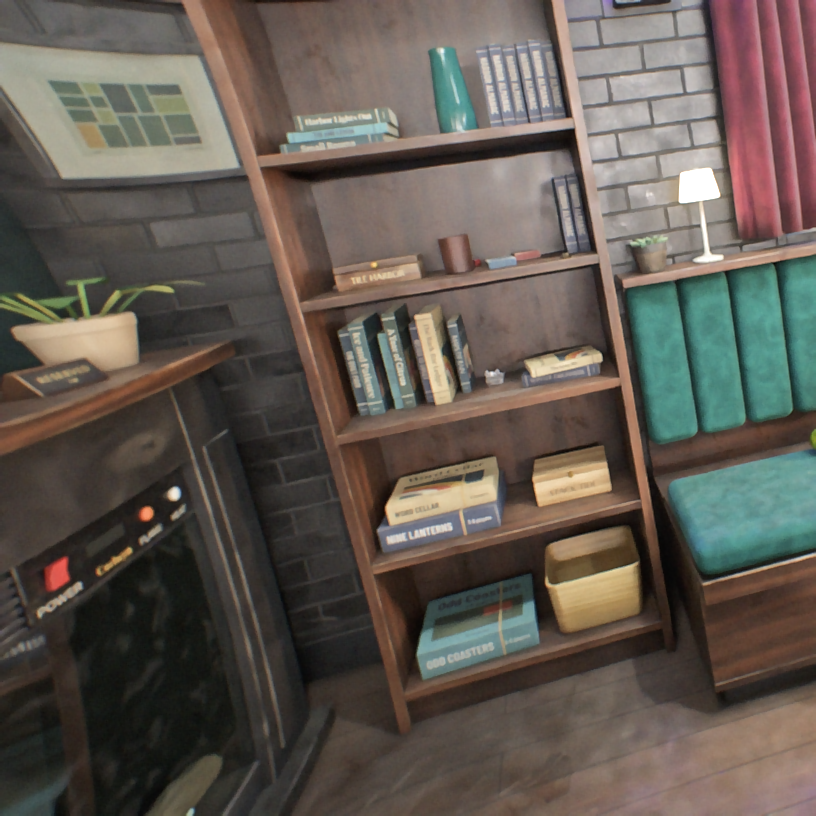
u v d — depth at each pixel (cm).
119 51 160.7
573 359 172.1
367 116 152.1
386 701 183.6
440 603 193.3
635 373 201.9
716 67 190.8
